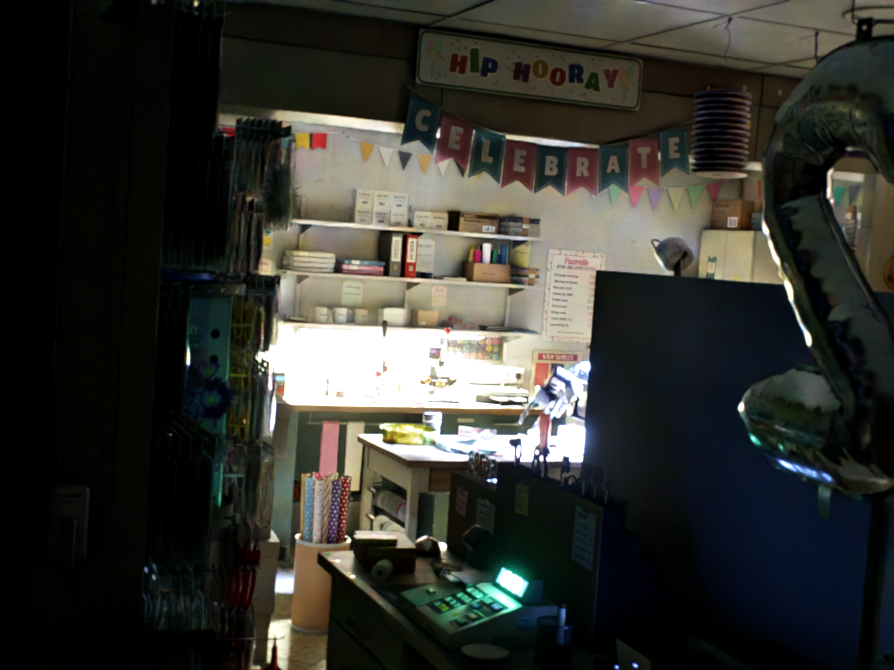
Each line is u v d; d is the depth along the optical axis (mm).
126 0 2560
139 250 2163
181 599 2354
